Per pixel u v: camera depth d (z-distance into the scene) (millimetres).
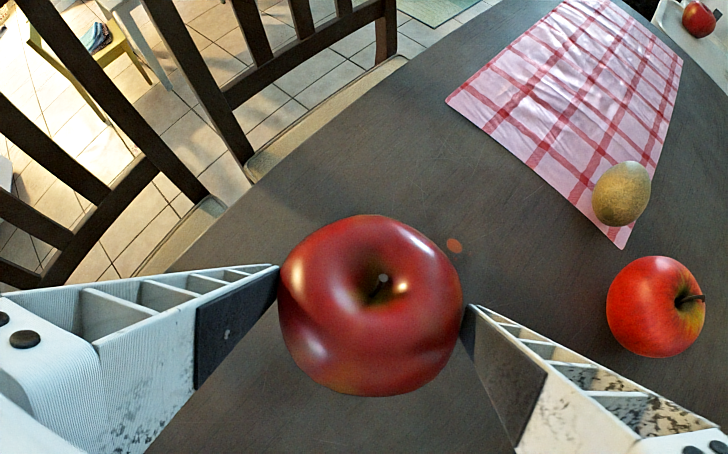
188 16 1376
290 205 214
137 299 64
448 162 227
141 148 390
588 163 230
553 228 212
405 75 253
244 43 1282
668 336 137
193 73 379
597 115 248
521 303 196
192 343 60
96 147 1113
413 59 260
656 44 303
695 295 134
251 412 174
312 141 230
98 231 405
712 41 371
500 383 77
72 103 1206
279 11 1360
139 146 385
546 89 254
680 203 224
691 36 361
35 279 341
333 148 229
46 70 1320
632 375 179
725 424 159
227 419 172
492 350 88
